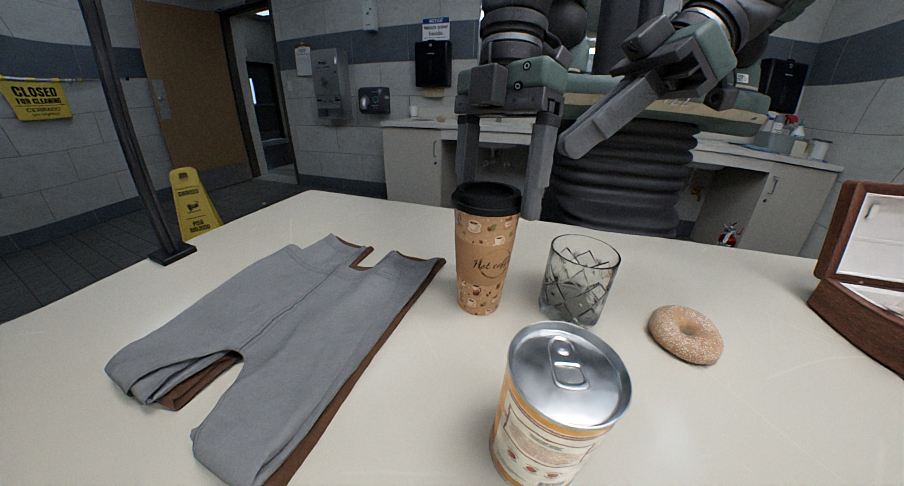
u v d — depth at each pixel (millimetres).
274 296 325
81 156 1869
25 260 1422
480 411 216
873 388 187
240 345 244
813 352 232
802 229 1346
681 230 2116
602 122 231
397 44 2252
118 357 193
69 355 214
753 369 229
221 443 153
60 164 1728
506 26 225
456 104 291
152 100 2367
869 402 176
